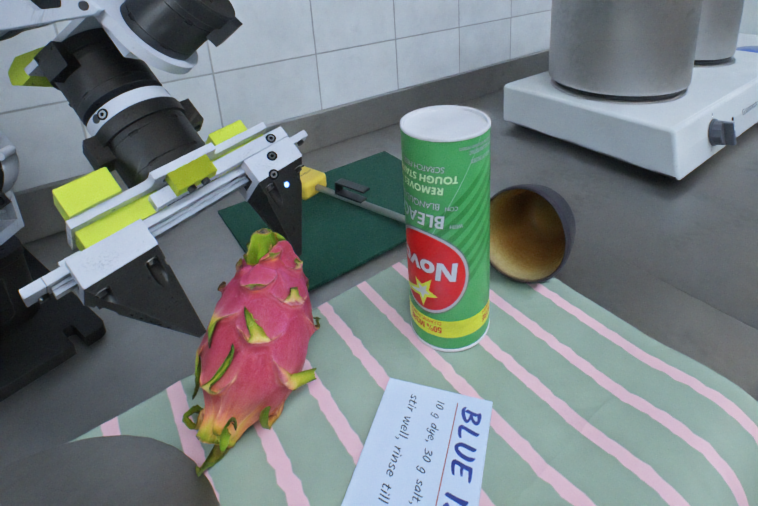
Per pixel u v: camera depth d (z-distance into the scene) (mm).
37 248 503
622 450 277
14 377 336
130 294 272
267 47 646
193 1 311
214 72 608
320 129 719
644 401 307
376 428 297
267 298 306
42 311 398
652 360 339
